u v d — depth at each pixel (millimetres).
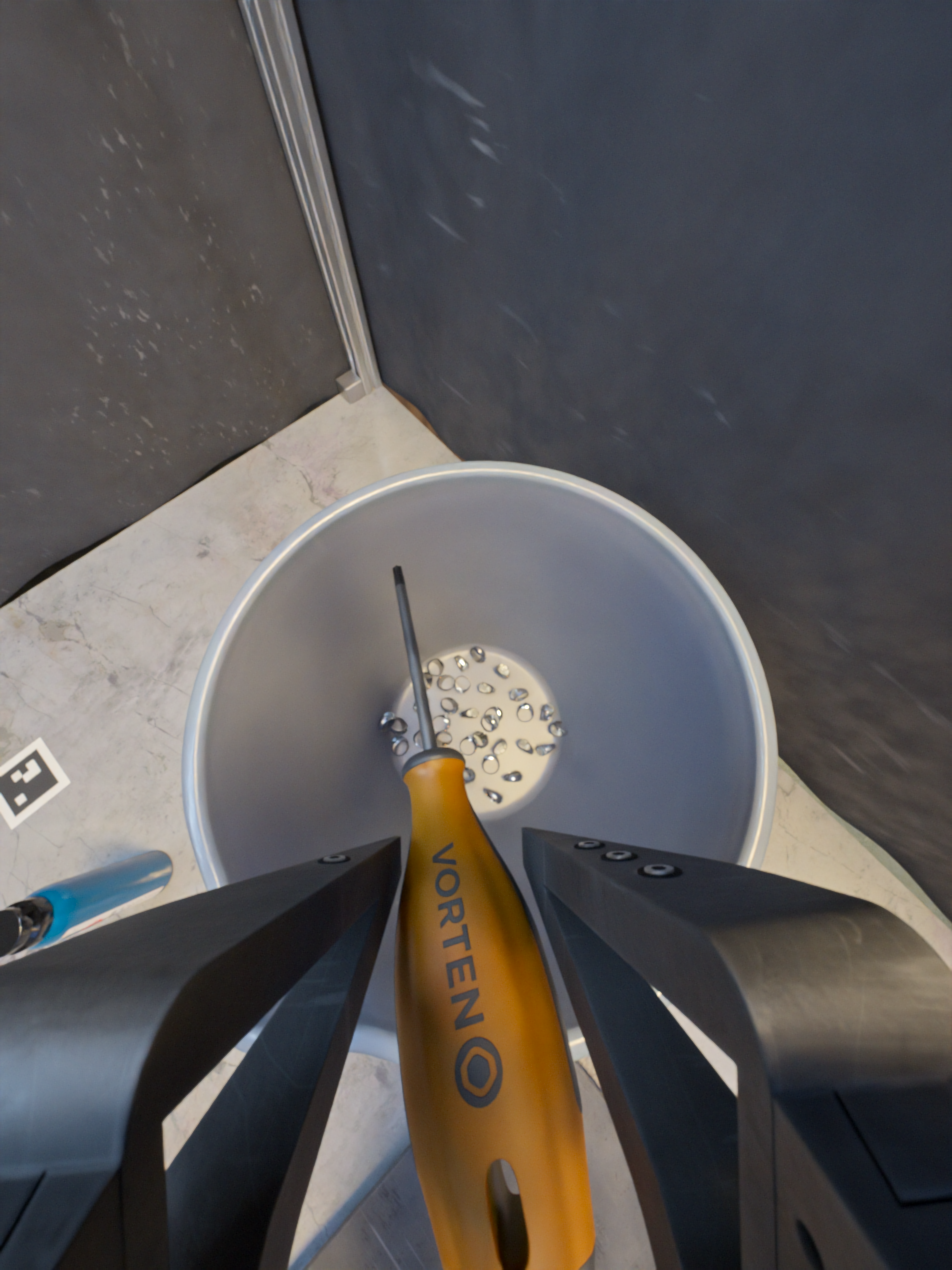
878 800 386
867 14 138
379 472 563
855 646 300
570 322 298
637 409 309
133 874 373
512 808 438
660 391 286
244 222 392
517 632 442
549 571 326
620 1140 55
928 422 190
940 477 200
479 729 463
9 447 391
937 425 188
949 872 390
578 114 217
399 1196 335
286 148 362
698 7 161
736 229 199
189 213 360
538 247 285
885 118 148
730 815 207
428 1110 67
